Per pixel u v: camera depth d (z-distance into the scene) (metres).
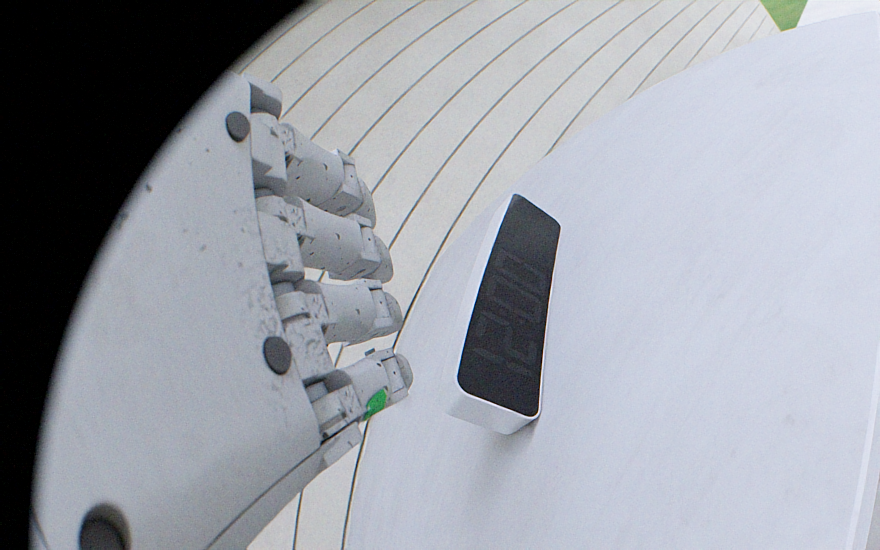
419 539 0.283
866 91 0.106
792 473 0.113
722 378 0.131
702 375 0.136
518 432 0.202
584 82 0.649
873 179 0.104
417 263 0.584
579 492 0.164
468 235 0.454
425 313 0.476
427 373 0.362
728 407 0.128
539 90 0.570
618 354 0.163
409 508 0.313
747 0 0.888
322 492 0.559
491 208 0.418
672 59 0.821
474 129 0.515
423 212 0.538
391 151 0.396
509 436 0.208
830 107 0.117
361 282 0.057
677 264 0.153
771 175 0.131
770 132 0.135
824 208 0.115
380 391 0.065
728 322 0.132
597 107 0.733
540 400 0.190
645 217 0.174
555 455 0.178
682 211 0.158
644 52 0.721
